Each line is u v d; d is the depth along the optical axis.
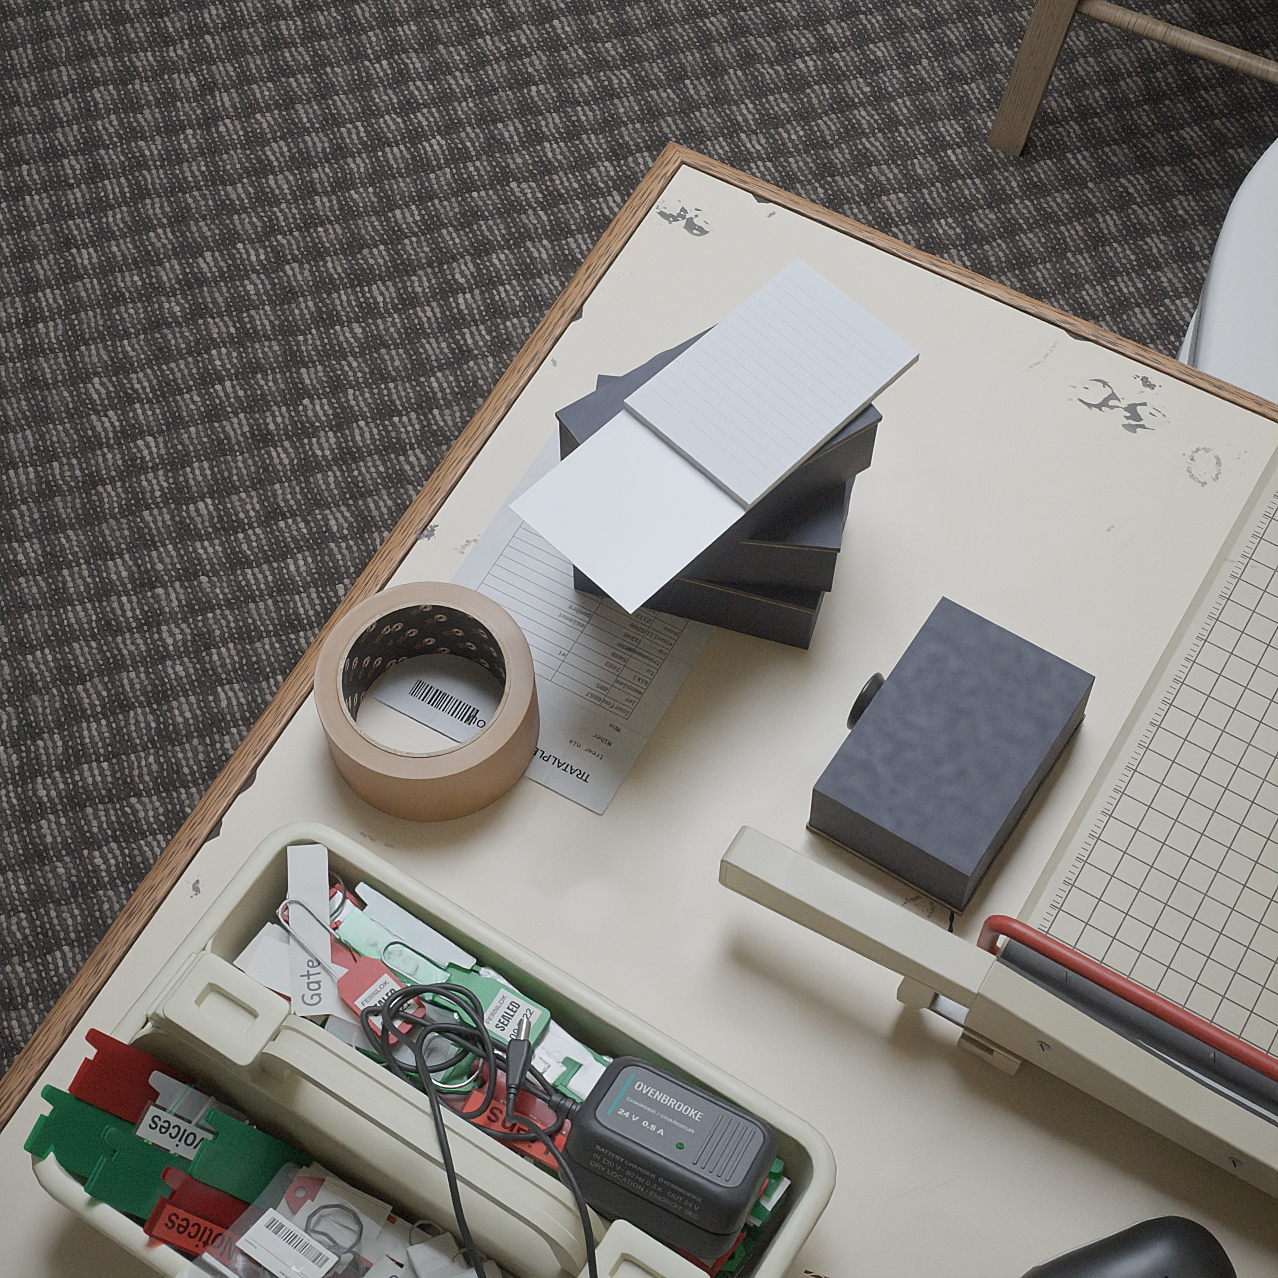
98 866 1.818
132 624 1.925
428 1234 0.922
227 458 2.006
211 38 2.243
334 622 1.086
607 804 1.038
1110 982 0.924
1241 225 1.304
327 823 1.034
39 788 1.851
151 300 2.088
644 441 0.982
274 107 2.201
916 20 2.260
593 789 1.041
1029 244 2.125
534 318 2.081
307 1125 0.906
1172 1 2.274
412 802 1.013
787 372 0.992
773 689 1.068
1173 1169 0.959
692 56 2.235
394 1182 0.894
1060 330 1.169
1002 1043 0.952
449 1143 0.853
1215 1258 0.913
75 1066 0.978
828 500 1.018
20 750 1.867
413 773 0.991
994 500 1.119
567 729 1.056
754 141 2.184
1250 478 1.126
